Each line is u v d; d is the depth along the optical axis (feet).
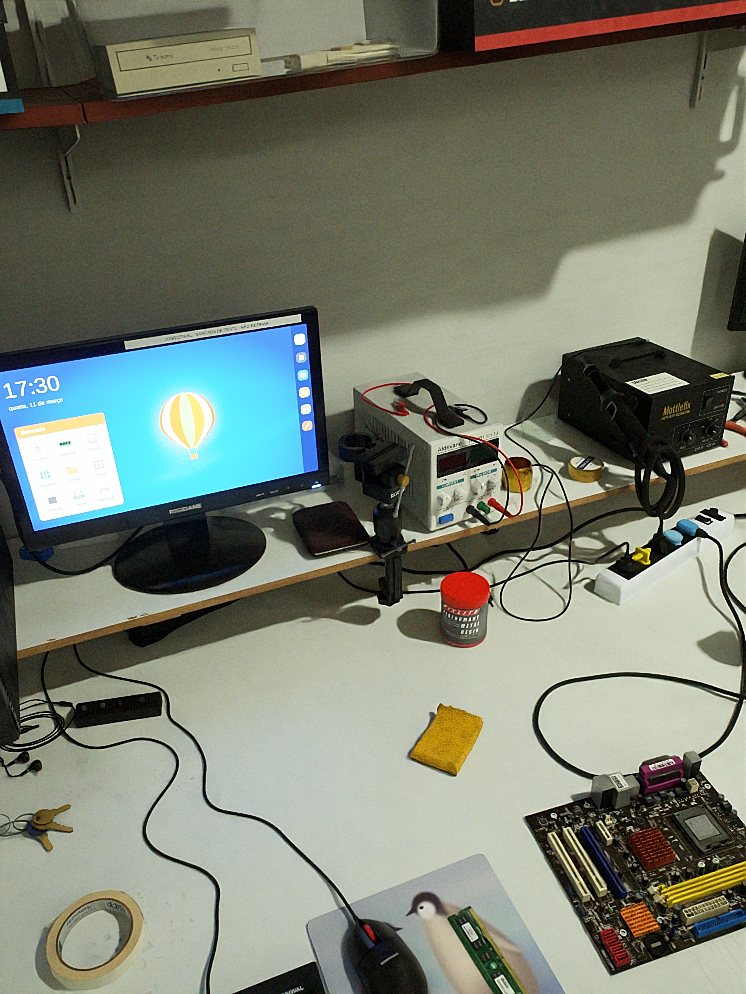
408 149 4.267
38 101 2.720
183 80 2.624
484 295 4.862
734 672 3.895
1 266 3.773
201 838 3.212
